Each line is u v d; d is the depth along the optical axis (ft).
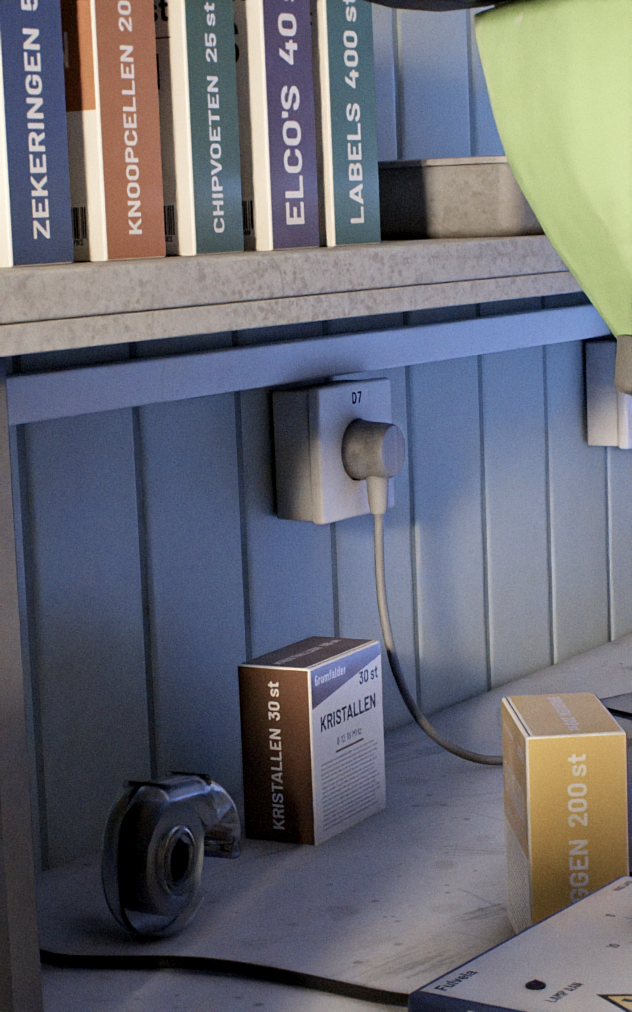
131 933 3.597
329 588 4.719
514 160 0.827
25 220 3.034
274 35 3.504
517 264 3.869
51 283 2.849
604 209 0.774
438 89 5.005
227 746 4.434
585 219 0.792
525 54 0.790
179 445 4.263
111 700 4.124
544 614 5.532
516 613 5.410
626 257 0.782
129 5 3.202
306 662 4.058
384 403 4.622
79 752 4.054
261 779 4.078
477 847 4.000
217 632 4.390
